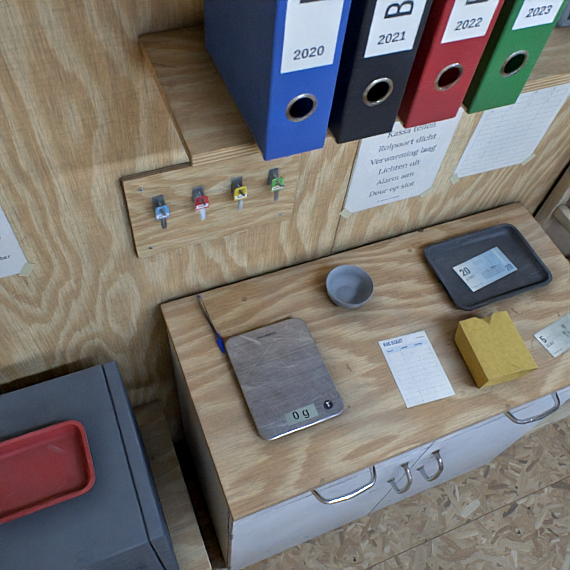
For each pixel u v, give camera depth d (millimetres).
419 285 1283
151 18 708
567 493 1969
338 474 1041
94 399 1142
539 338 1232
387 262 1310
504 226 1372
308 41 511
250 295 1232
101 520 1022
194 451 1599
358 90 583
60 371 1286
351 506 1524
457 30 569
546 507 1937
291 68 528
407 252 1331
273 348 1148
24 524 1009
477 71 648
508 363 1116
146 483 1063
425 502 1914
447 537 1859
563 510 1936
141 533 1016
